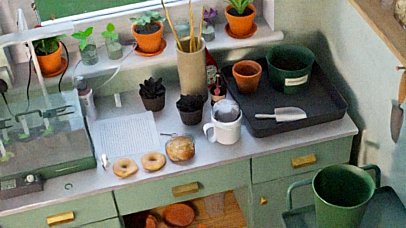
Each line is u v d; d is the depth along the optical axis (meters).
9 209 2.048
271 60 2.446
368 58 2.171
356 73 2.305
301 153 2.315
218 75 2.284
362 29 2.154
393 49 1.568
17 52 2.316
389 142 2.187
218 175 2.264
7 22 2.210
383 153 2.259
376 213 2.109
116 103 2.380
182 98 2.294
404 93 1.873
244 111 2.362
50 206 2.113
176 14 2.398
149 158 2.178
